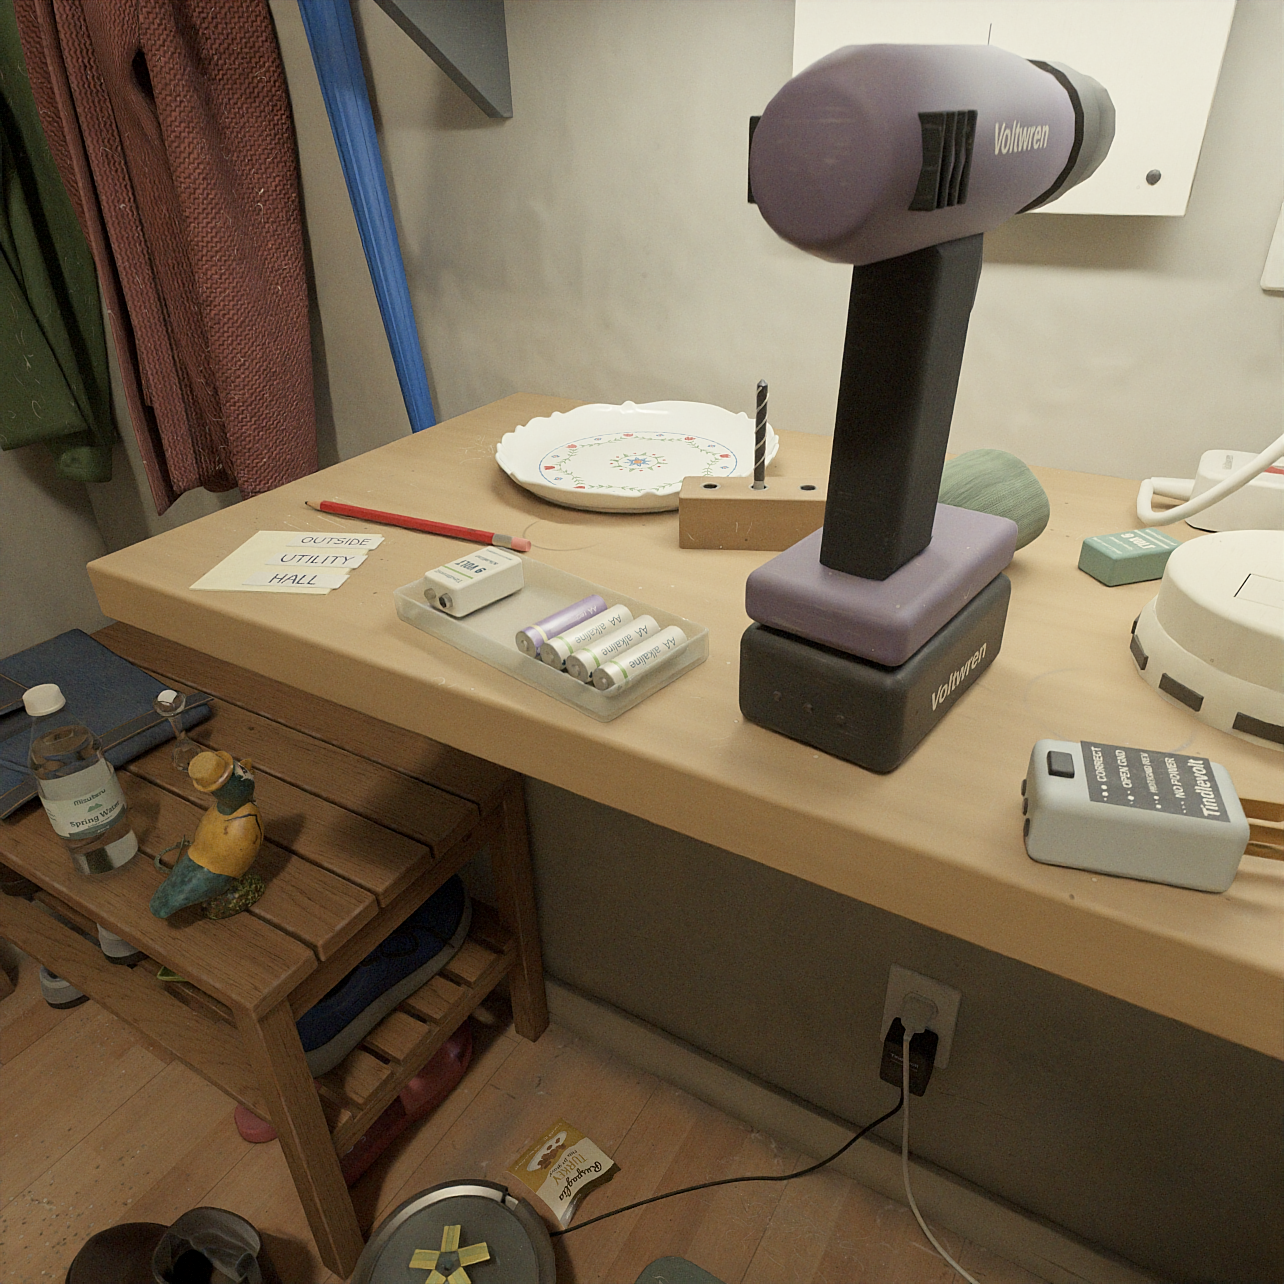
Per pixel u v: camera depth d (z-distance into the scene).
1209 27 0.485
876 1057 1.007
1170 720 0.385
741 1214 1.072
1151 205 0.530
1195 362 0.579
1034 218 0.590
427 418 0.883
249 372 0.865
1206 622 0.378
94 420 1.142
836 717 0.357
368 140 0.782
